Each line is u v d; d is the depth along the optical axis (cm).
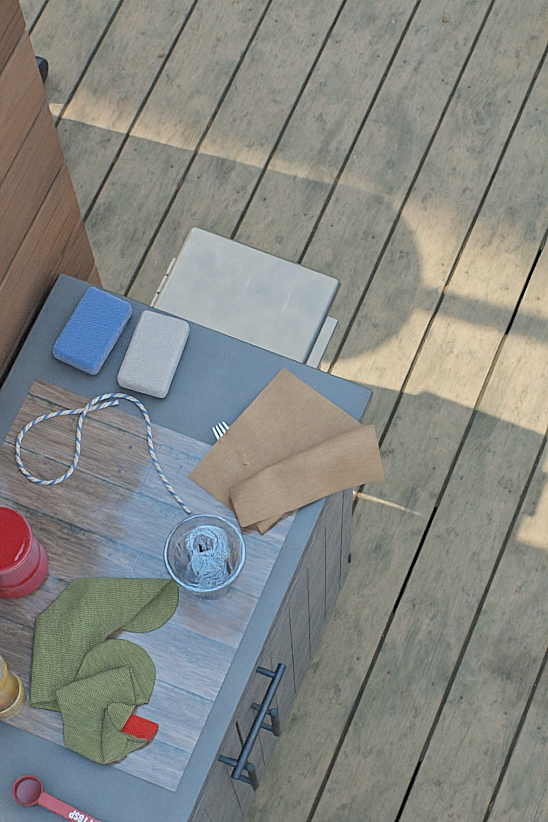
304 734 289.5
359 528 301.8
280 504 206.3
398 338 314.1
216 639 202.3
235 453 209.2
